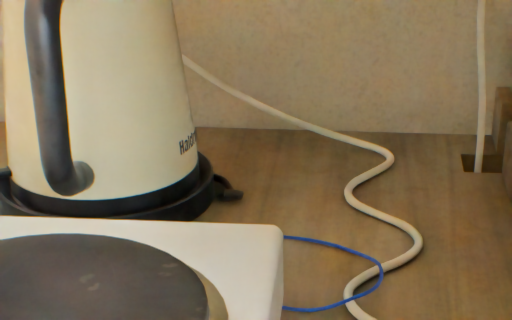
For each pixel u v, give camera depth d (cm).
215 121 108.2
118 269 59.5
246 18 102.5
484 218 85.4
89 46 75.0
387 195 89.2
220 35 103.6
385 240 81.7
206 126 108.5
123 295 56.9
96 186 79.4
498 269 77.7
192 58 104.9
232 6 102.0
